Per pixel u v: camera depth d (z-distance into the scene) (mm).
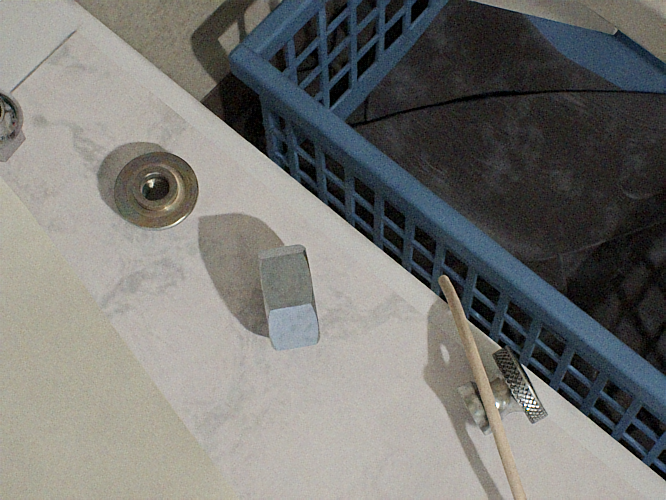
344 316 491
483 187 1496
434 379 483
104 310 494
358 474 472
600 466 471
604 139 1490
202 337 490
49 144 516
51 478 474
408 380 483
